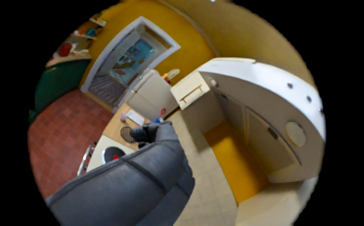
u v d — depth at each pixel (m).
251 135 0.274
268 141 0.164
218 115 0.582
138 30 1.146
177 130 0.945
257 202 0.154
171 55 1.185
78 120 0.886
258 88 0.109
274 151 0.145
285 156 0.095
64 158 0.467
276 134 0.116
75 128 0.793
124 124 0.732
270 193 0.140
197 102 0.483
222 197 0.361
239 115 0.285
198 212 0.382
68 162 0.506
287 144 0.084
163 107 1.127
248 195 0.278
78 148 0.741
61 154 0.440
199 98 0.467
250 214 0.108
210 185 0.449
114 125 0.622
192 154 0.664
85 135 0.935
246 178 0.339
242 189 0.321
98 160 0.367
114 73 2.781
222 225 0.247
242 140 0.456
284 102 0.061
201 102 0.487
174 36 0.877
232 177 0.398
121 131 0.636
